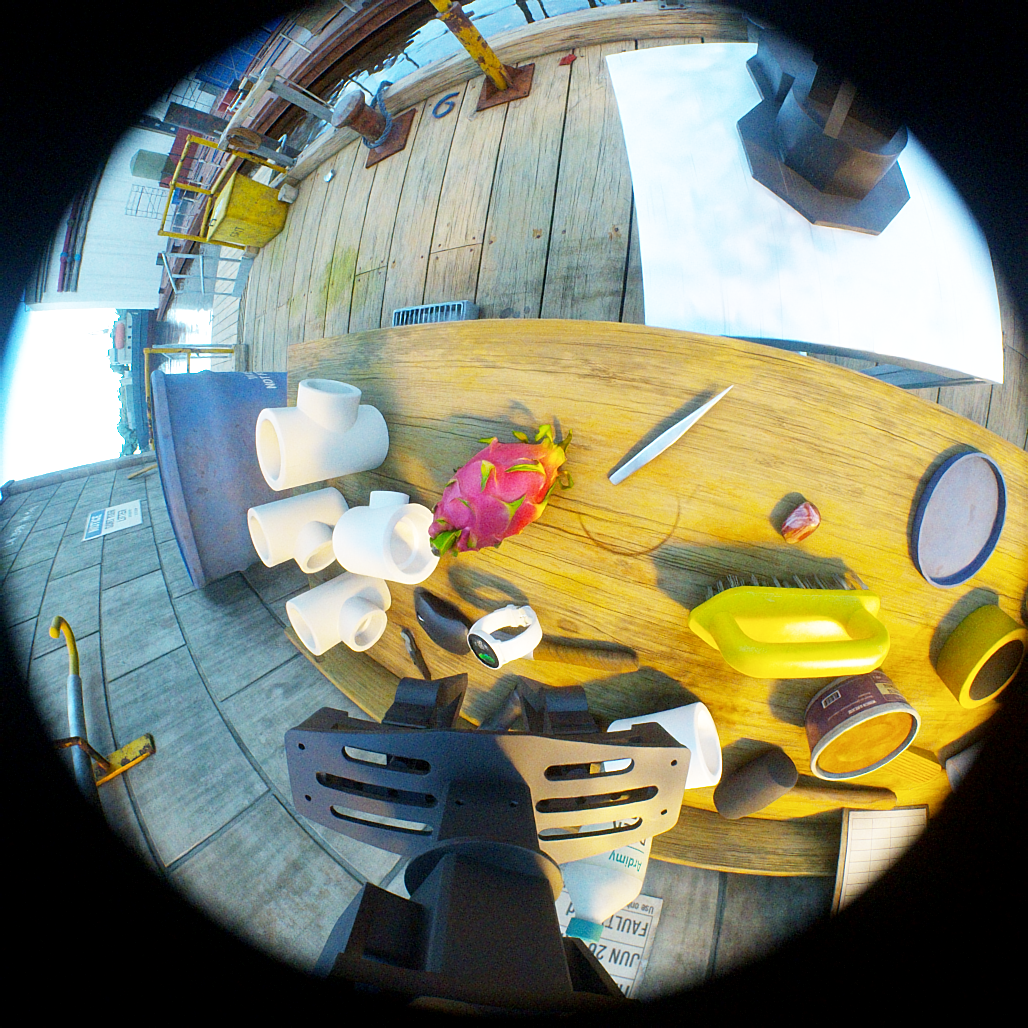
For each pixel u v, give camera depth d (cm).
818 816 18.0
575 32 46.5
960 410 40.1
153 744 20.2
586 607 27.8
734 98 13.5
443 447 30.9
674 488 22.0
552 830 28.8
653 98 17.6
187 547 39.0
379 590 40.2
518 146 86.7
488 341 25.9
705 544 21.7
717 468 20.1
